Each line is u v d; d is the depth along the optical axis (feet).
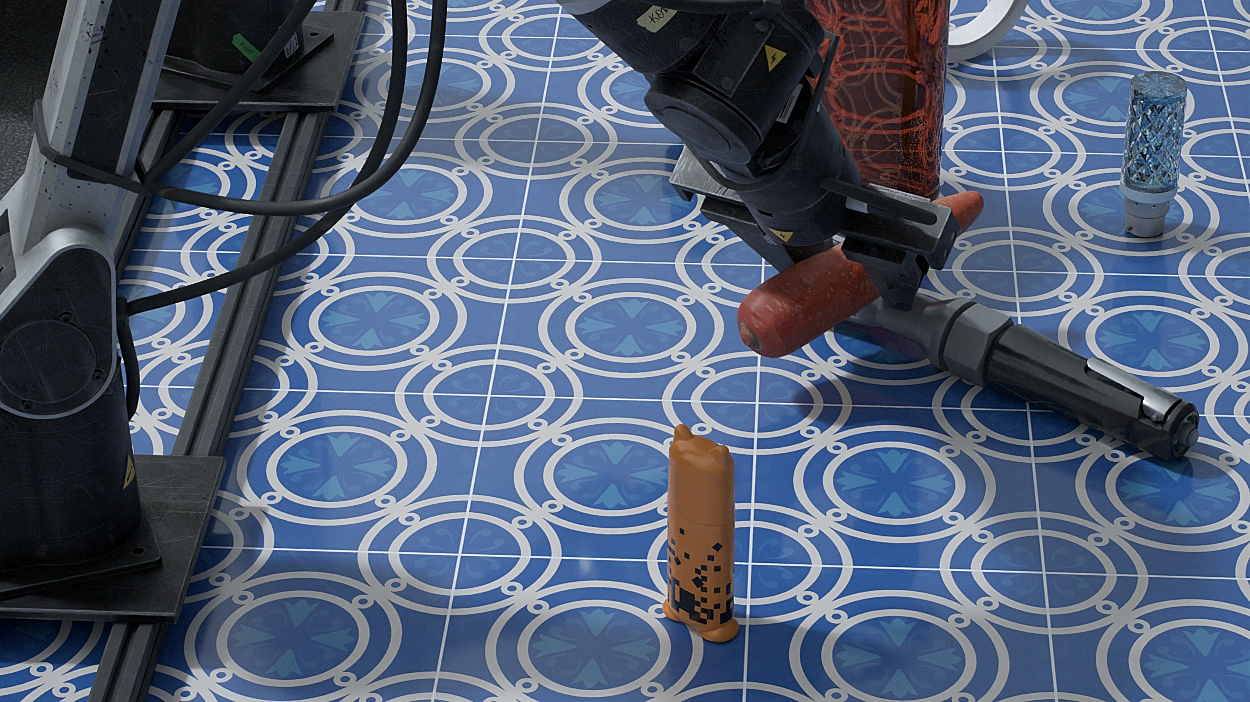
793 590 4.586
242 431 4.977
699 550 4.393
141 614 4.412
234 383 4.996
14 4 13.271
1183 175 5.701
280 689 4.391
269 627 4.519
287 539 4.713
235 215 5.603
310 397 5.064
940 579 4.606
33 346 4.237
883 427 4.969
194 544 4.557
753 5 4.291
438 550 4.684
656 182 5.697
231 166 5.768
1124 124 5.881
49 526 4.456
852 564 4.642
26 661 4.454
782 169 4.525
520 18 6.316
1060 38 6.210
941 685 4.384
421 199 5.649
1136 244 5.479
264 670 4.430
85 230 4.209
